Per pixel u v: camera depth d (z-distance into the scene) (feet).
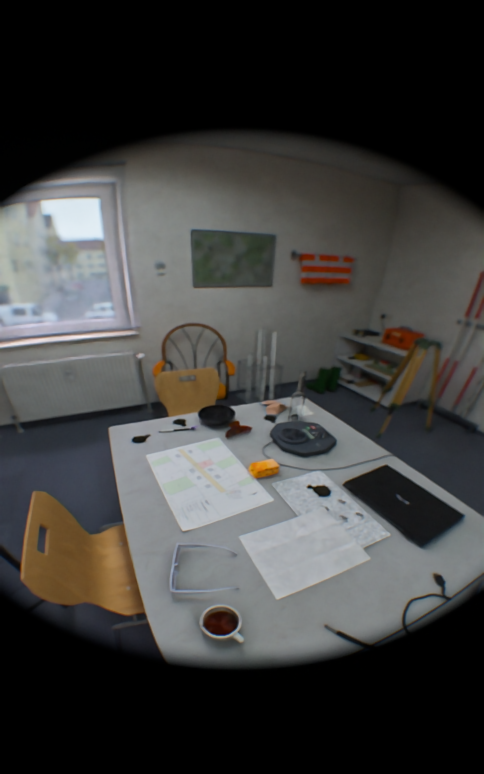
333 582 2.128
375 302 10.327
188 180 6.026
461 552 2.315
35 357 7.058
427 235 7.822
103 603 2.509
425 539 2.408
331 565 2.272
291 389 10.766
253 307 8.629
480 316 7.234
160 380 5.684
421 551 2.365
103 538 3.307
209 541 2.493
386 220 8.510
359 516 2.721
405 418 8.915
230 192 6.519
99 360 7.330
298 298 9.031
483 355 7.281
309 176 6.890
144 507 2.833
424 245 8.029
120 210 5.920
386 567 2.236
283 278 8.444
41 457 6.691
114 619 3.429
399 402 7.025
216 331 7.878
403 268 8.942
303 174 6.806
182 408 6.031
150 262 6.854
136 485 3.117
